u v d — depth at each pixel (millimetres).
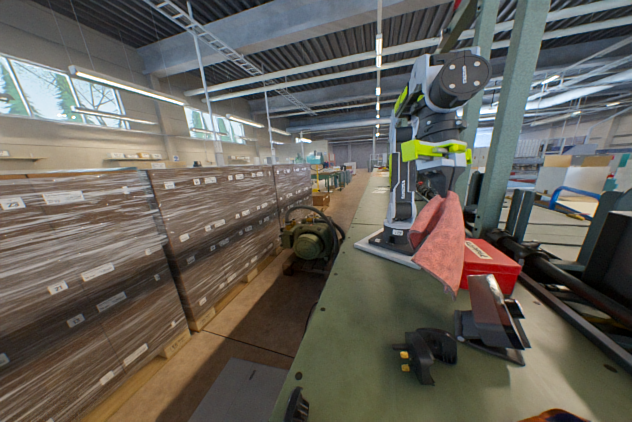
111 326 821
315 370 260
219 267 1381
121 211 841
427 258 295
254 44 4184
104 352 797
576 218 794
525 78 472
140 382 941
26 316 618
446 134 296
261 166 1857
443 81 243
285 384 245
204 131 6499
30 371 628
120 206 837
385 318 340
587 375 240
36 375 640
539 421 188
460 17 796
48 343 662
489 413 208
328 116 13072
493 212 575
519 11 459
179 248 1087
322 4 3659
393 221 592
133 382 943
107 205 796
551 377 239
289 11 3860
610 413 204
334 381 246
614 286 338
